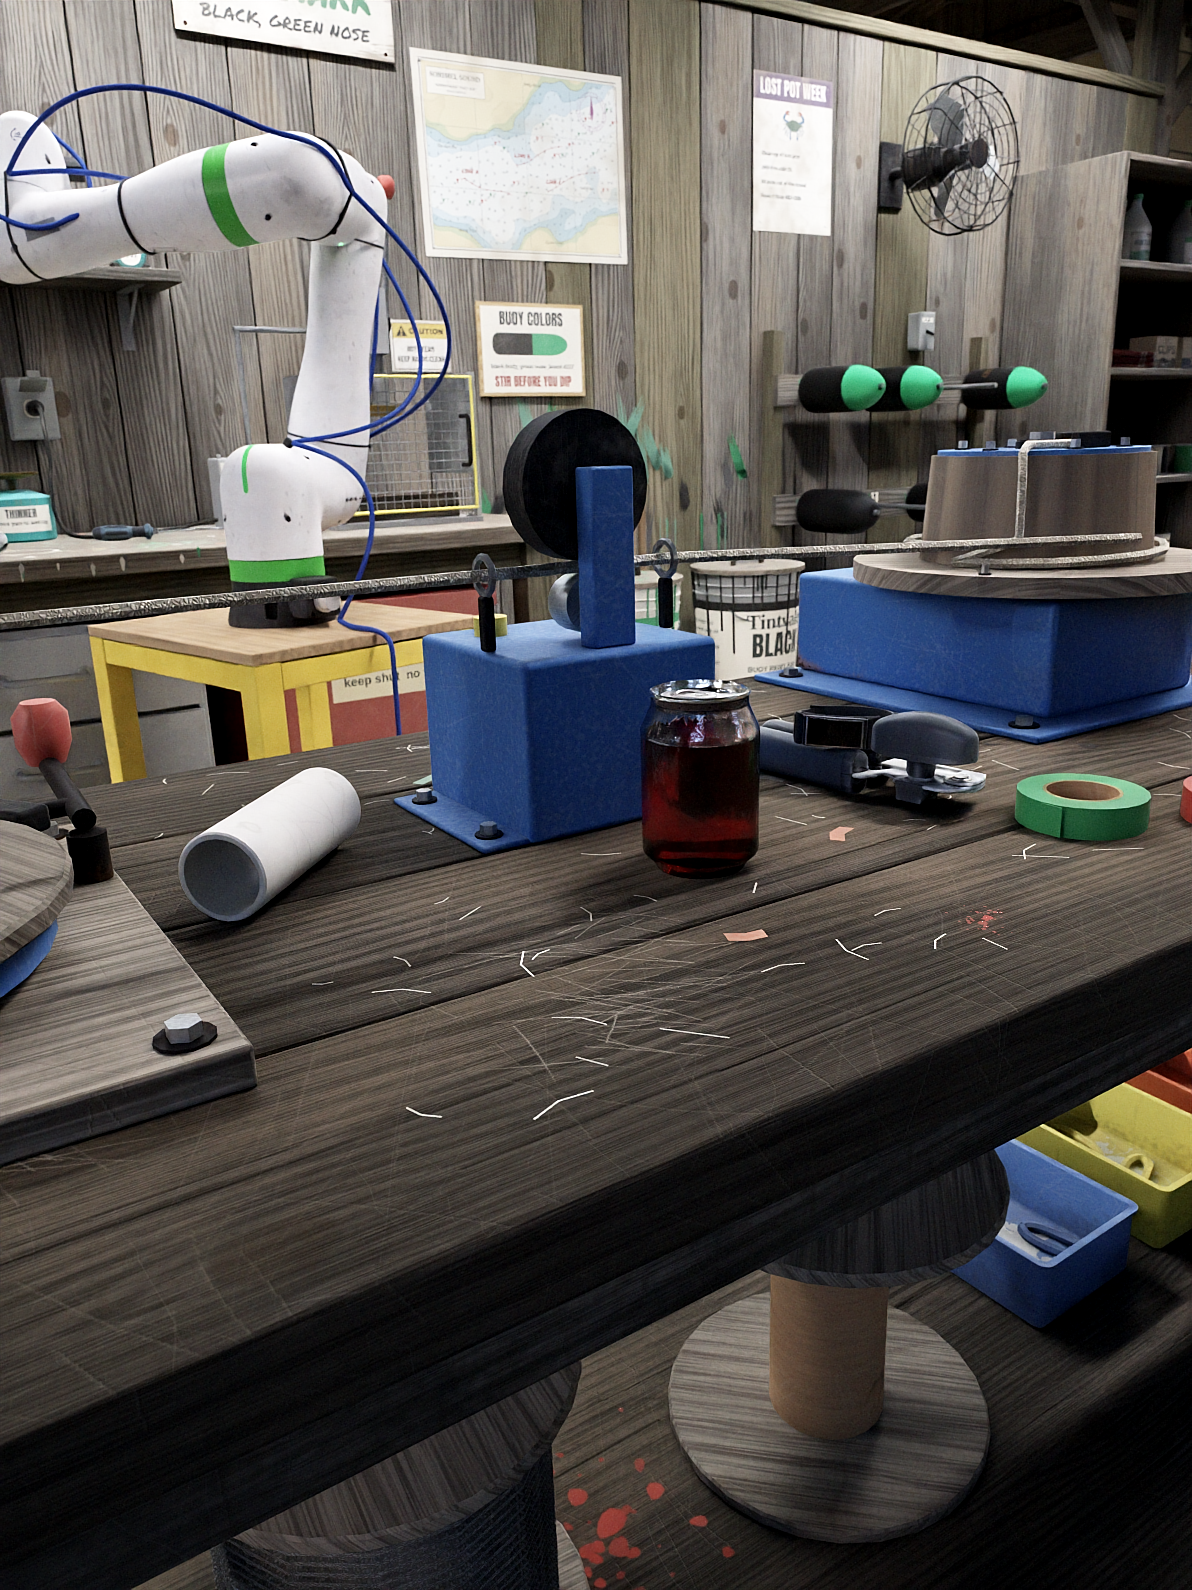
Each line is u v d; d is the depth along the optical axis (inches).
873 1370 39.41
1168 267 151.08
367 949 22.33
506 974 21.12
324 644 61.83
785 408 143.80
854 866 25.88
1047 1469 38.84
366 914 23.99
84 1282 13.60
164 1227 14.52
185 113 100.94
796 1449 39.29
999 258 158.00
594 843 27.80
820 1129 17.15
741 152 132.20
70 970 20.09
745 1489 37.86
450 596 98.89
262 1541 26.14
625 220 126.10
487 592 27.40
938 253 151.81
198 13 99.33
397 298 114.57
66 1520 11.96
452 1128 16.44
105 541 92.26
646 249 128.39
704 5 125.58
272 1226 14.48
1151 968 21.27
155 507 106.78
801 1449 39.29
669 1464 39.43
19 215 64.09
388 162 111.19
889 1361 42.89
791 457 146.04
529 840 27.80
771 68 131.87
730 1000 19.92
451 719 30.11
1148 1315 45.41
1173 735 35.91
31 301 97.83
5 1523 11.60
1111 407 175.88
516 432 124.77
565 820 28.00
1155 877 24.77
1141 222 153.50
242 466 64.85
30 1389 12.06
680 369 134.27
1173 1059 62.24
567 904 24.21
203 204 61.44
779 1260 34.26
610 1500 38.15
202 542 88.63
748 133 132.14
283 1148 16.08
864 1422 39.77
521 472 27.04
